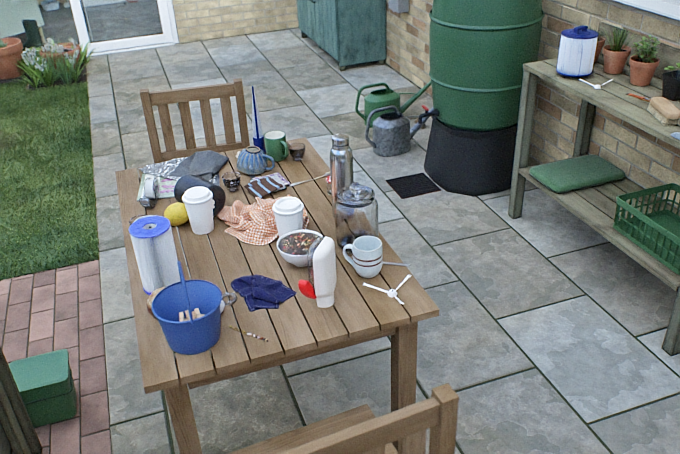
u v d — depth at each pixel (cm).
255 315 172.2
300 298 177.5
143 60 615.3
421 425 126.2
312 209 218.1
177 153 297.4
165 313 164.5
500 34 321.6
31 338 281.0
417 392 244.8
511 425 229.8
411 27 511.7
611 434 224.5
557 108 358.0
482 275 305.3
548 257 315.8
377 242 183.5
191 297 168.1
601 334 267.3
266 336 164.9
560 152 363.6
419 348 265.0
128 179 242.9
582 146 337.0
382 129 407.4
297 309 173.5
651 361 253.1
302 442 171.4
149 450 227.3
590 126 332.3
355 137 444.4
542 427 228.4
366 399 243.0
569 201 299.9
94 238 347.7
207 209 203.5
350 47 556.2
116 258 330.9
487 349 262.7
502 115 347.7
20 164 429.2
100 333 281.7
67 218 367.2
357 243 183.9
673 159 287.7
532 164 392.1
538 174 316.7
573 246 322.0
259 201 217.5
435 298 292.0
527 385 245.4
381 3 546.4
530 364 254.5
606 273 302.1
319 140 442.8
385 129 406.8
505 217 347.9
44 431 236.7
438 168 377.4
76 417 242.2
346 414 178.8
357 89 524.5
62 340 279.0
